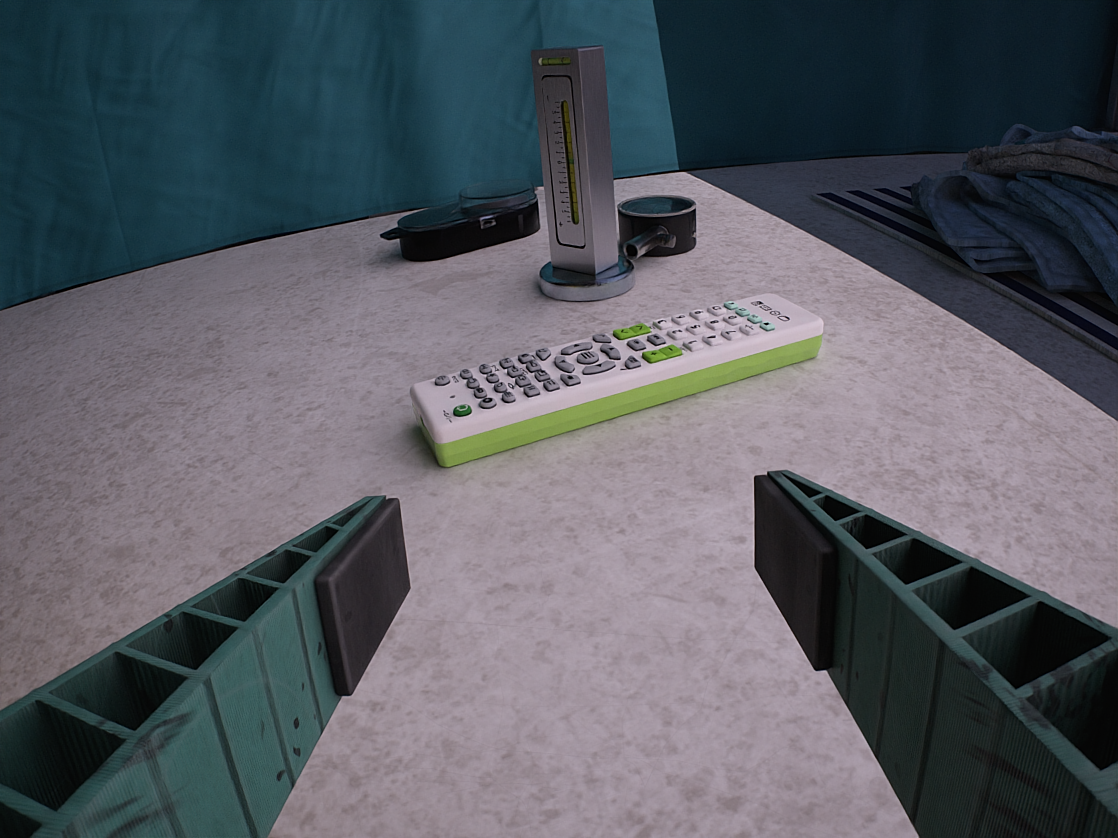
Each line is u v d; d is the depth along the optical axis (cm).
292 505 29.2
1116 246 37.8
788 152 74.5
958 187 51.7
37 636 22.9
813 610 7.7
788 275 45.9
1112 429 27.9
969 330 37.4
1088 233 39.1
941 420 30.1
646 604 23.0
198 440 34.5
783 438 30.2
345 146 65.1
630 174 72.6
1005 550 22.8
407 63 62.1
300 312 48.1
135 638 5.8
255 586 7.3
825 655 7.6
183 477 31.7
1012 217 46.4
